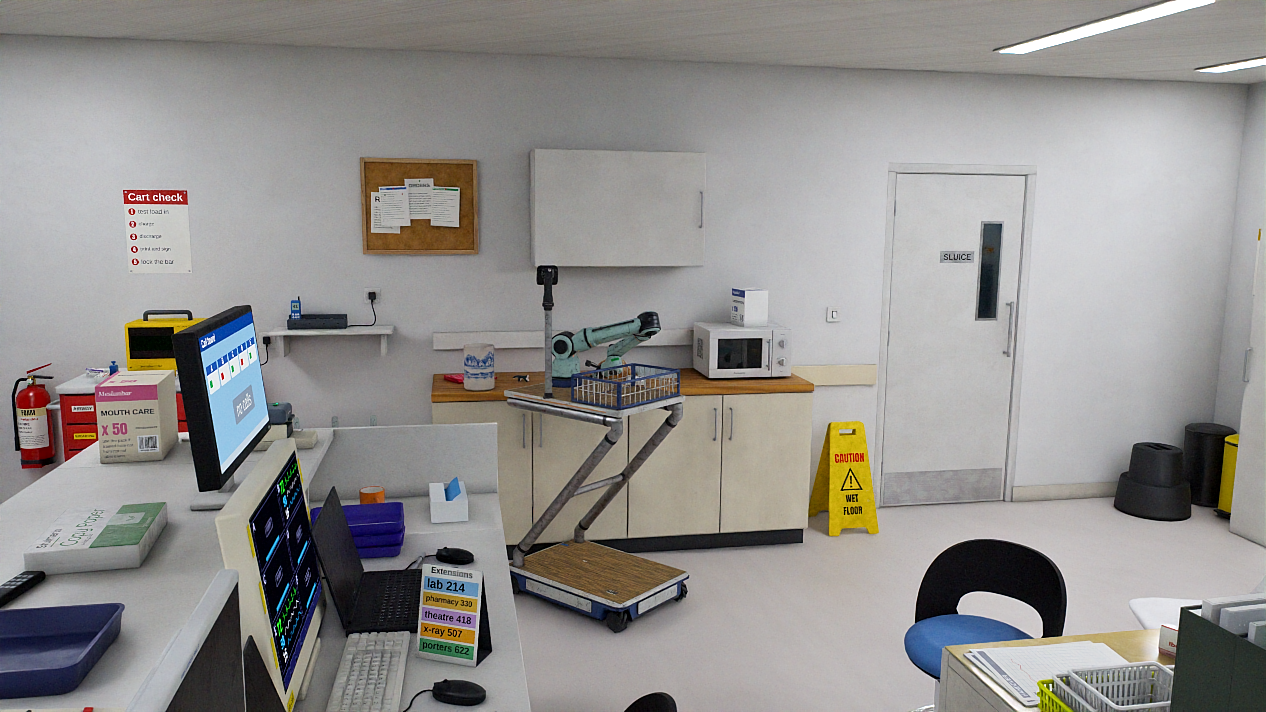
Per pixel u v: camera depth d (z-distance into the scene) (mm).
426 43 4709
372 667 2035
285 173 4894
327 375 5085
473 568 2670
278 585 1874
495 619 2342
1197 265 5989
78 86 4656
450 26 4256
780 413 4996
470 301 5169
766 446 5009
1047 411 5942
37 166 4674
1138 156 5798
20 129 4636
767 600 4439
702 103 5247
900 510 5792
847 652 3926
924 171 5554
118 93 4694
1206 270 6006
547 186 4849
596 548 4690
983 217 5682
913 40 4485
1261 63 4958
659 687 3623
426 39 4596
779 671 3758
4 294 4732
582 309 5292
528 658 3845
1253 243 5849
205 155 4810
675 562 4903
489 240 5139
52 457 4776
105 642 1605
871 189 5506
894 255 5611
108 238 4783
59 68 4629
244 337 2593
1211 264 6007
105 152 4722
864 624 4193
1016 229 5734
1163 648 1962
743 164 5341
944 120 5527
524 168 5118
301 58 4827
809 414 5028
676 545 5071
